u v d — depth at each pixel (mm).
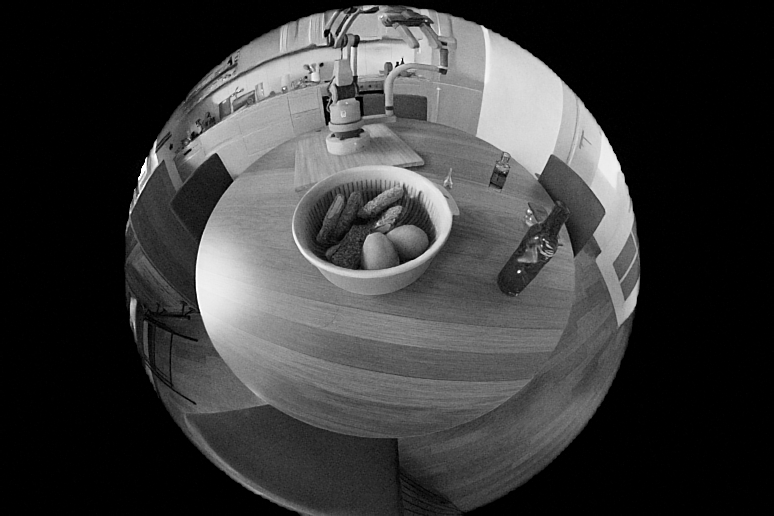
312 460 212
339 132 553
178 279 758
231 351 285
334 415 242
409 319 324
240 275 374
